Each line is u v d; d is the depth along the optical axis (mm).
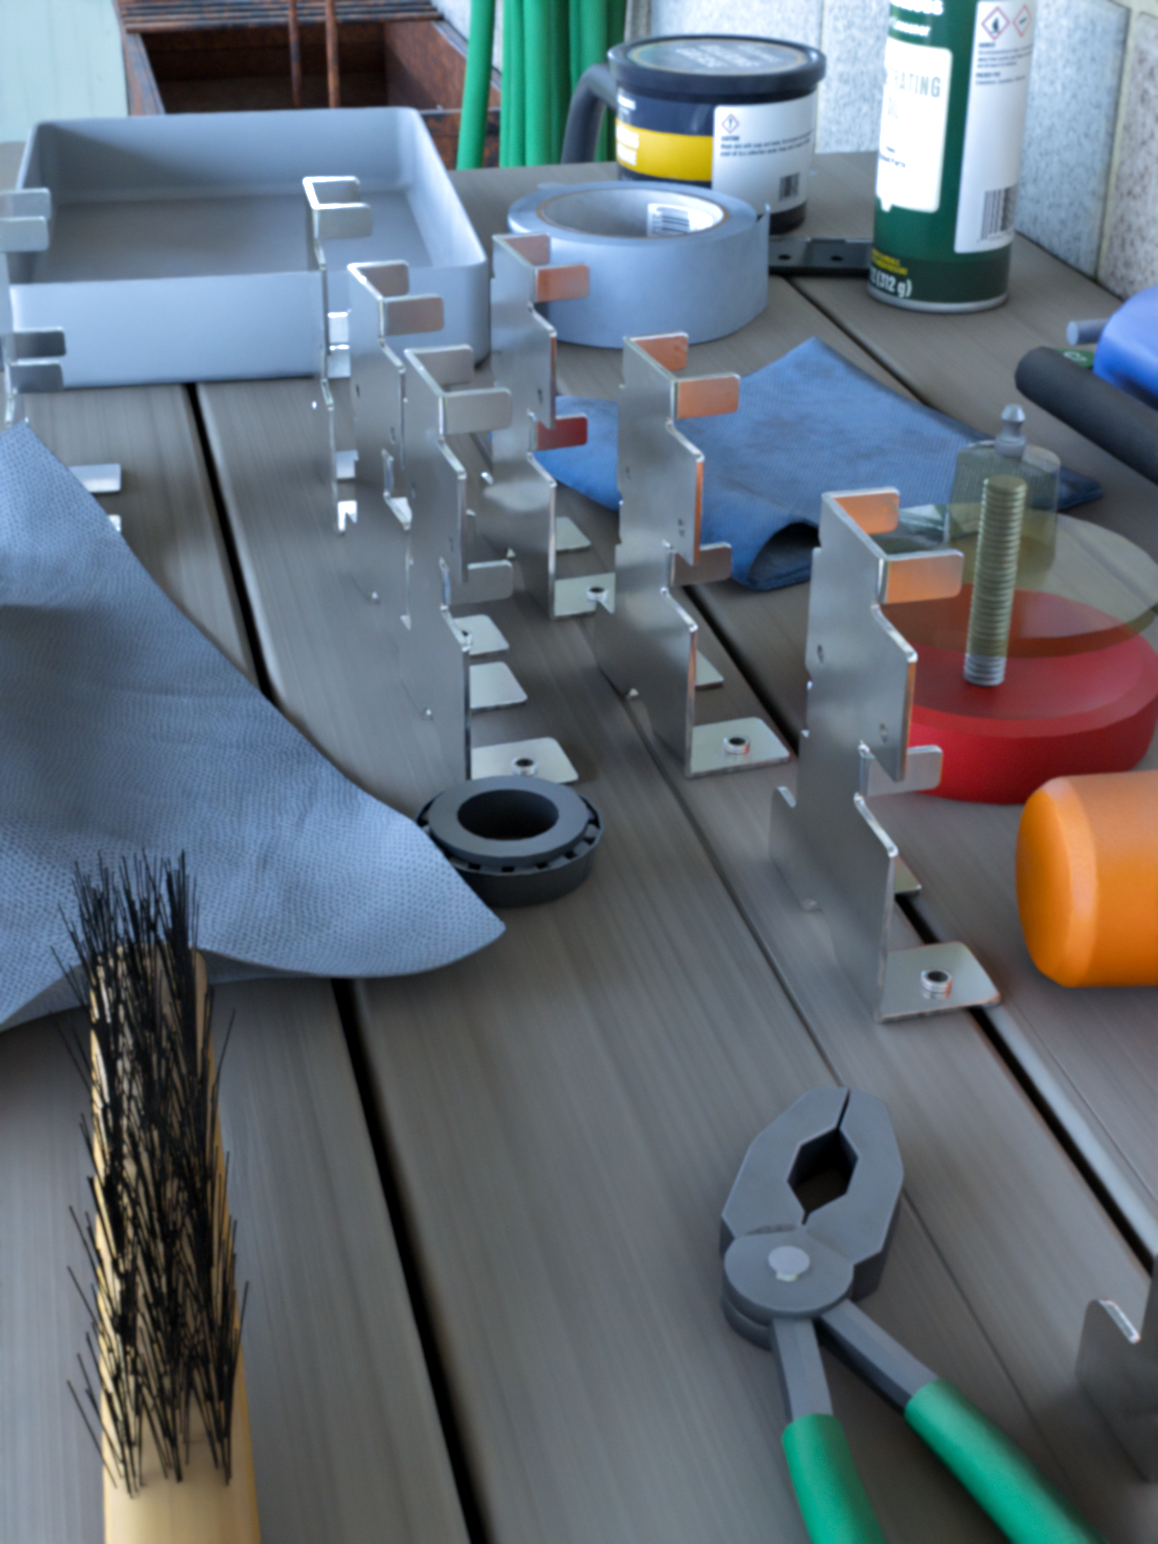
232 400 851
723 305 916
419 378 554
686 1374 394
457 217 943
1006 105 916
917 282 954
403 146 1122
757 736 605
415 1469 373
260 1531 360
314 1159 445
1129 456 727
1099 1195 447
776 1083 470
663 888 539
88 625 657
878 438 798
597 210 970
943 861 550
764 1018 491
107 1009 447
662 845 557
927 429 805
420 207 1090
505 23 1749
